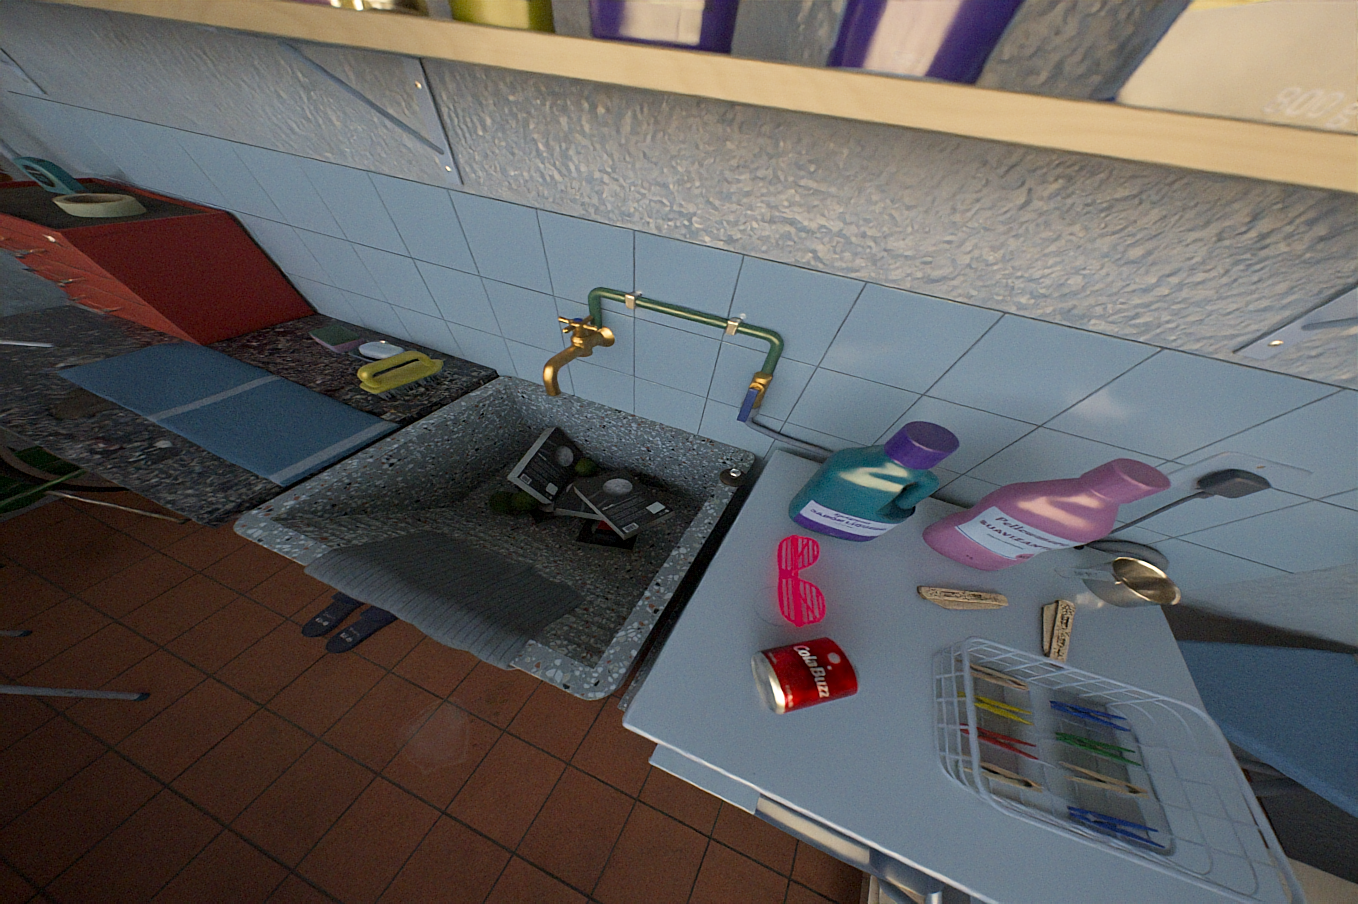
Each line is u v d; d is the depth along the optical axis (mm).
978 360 456
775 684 356
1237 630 672
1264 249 305
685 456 820
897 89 177
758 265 461
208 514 542
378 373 818
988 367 458
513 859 853
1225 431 419
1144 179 299
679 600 1241
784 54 316
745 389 636
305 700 1018
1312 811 1001
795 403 622
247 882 791
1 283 1070
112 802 851
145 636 1086
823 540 553
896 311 445
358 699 1032
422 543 634
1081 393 443
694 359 624
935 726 393
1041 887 318
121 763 897
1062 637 474
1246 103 178
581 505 837
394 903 792
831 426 632
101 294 782
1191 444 443
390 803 896
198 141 641
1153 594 521
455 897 806
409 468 729
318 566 501
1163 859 333
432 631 467
